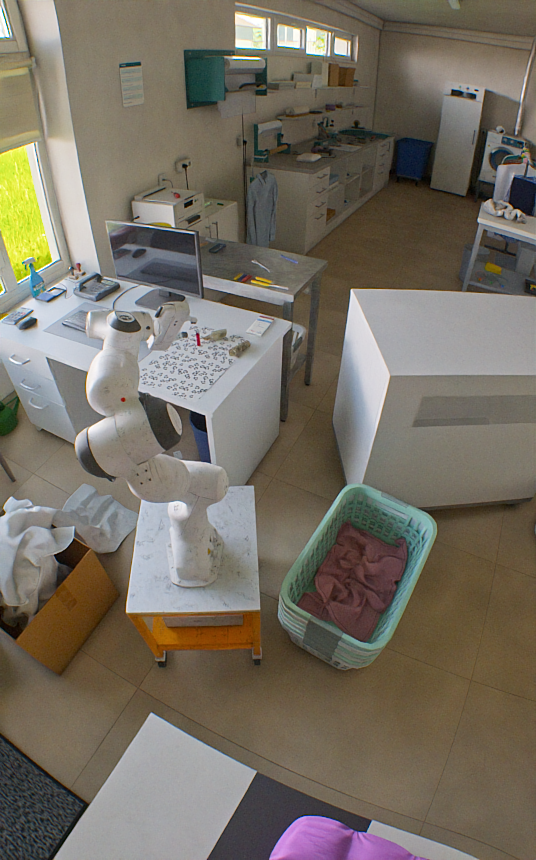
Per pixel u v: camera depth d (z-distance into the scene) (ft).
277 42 11.519
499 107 18.318
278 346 6.703
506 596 5.934
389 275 13.246
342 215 16.529
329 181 13.956
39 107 6.719
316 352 10.187
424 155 20.371
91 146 7.402
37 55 5.908
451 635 5.574
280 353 6.889
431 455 5.704
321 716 4.894
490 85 17.714
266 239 12.349
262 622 5.785
